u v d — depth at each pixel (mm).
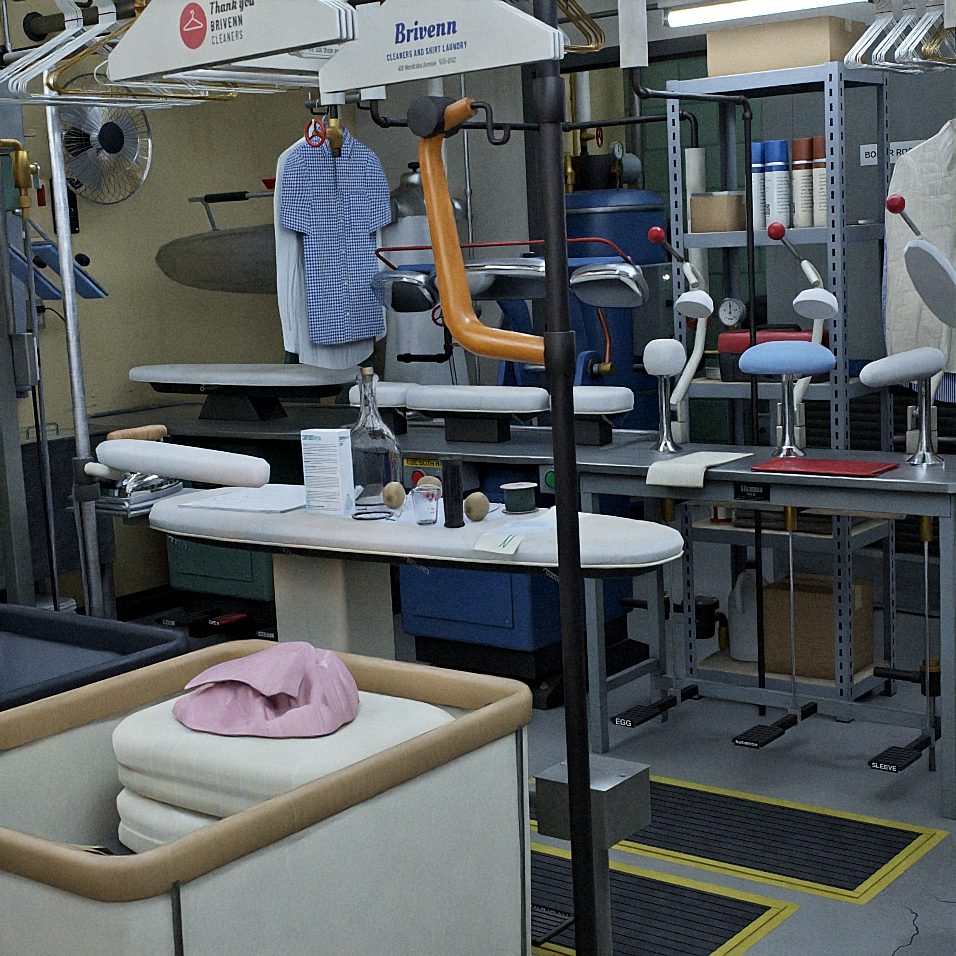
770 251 5855
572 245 7460
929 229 4180
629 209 7426
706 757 4266
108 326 6050
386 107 6950
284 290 5018
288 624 2999
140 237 6149
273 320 6735
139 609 6237
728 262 4861
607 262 4655
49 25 5627
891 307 4275
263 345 6696
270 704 2265
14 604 3030
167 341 6283
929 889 3364
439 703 2419
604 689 4325
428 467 4659
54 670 2978
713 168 8486
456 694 2392
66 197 2915
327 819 1962
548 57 1866
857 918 3243
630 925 3256
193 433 5428
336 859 1978
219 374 5535
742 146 8364
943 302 3896
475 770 2192
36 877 1797
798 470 3817
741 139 8360
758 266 8412
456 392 4759
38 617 2966
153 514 3078
